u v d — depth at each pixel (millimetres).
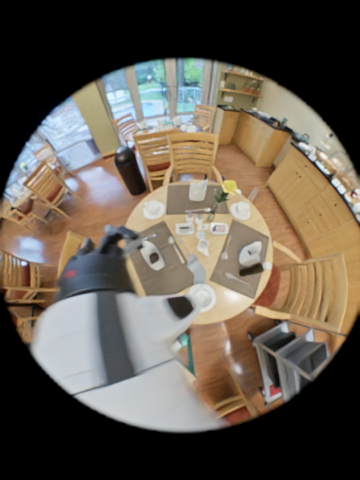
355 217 620
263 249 686
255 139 1782
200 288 601
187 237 718
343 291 362
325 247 1042
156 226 746
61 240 1513
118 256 118
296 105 970
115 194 1806
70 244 480
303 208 1262
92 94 1023
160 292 606
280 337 824
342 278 391
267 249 686
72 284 62
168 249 691
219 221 758
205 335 1098
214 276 634
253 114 1516
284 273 1313
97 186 1917
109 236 151
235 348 1028
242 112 1712
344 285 368
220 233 685
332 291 959
